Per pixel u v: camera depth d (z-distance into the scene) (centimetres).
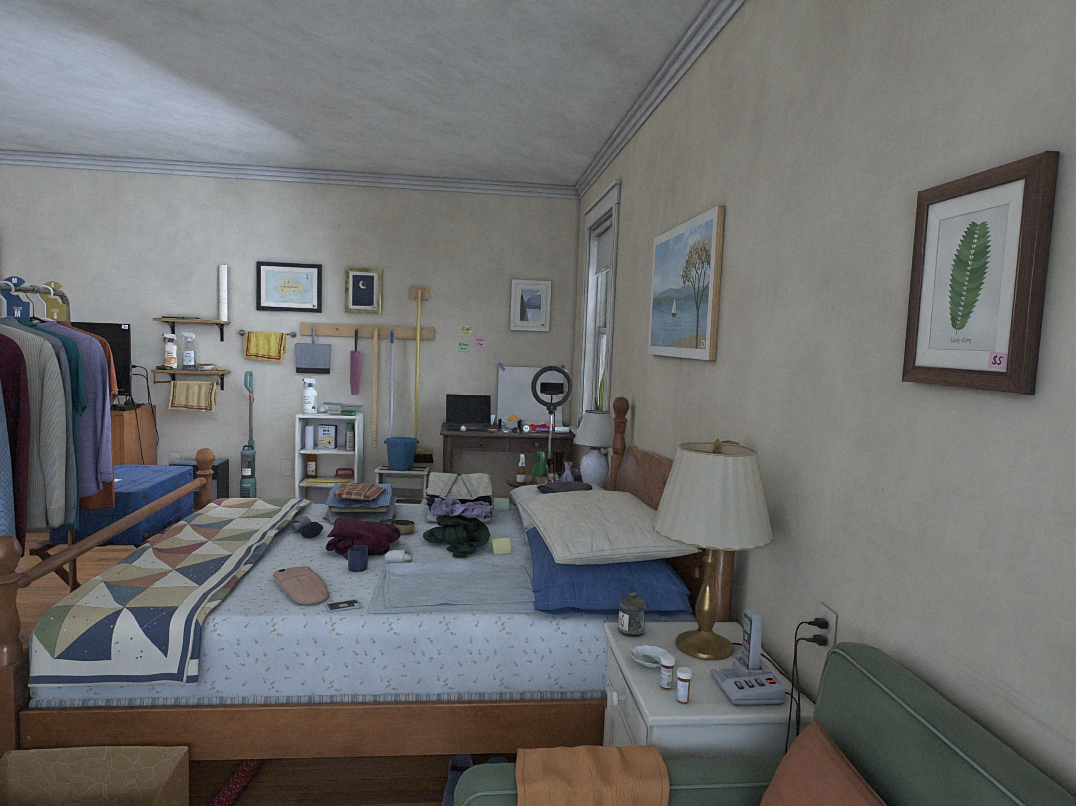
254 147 433.8
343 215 496.9
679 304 256.4
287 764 220.0
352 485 302.0
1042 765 95.0
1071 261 92.8
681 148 268.2
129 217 482.4
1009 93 104.5
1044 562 95.7
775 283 182.3
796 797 104.7
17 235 476.2
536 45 265.4
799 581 164.7
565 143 397.4
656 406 292.5
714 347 223.8
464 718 193.1
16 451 195.9
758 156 195.6
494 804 124.9
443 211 503.8
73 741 182.6
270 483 510.4
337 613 195.3
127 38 274.0
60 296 251.5
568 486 297.5
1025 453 99.5
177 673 182.3
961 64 115.0
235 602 200.2
